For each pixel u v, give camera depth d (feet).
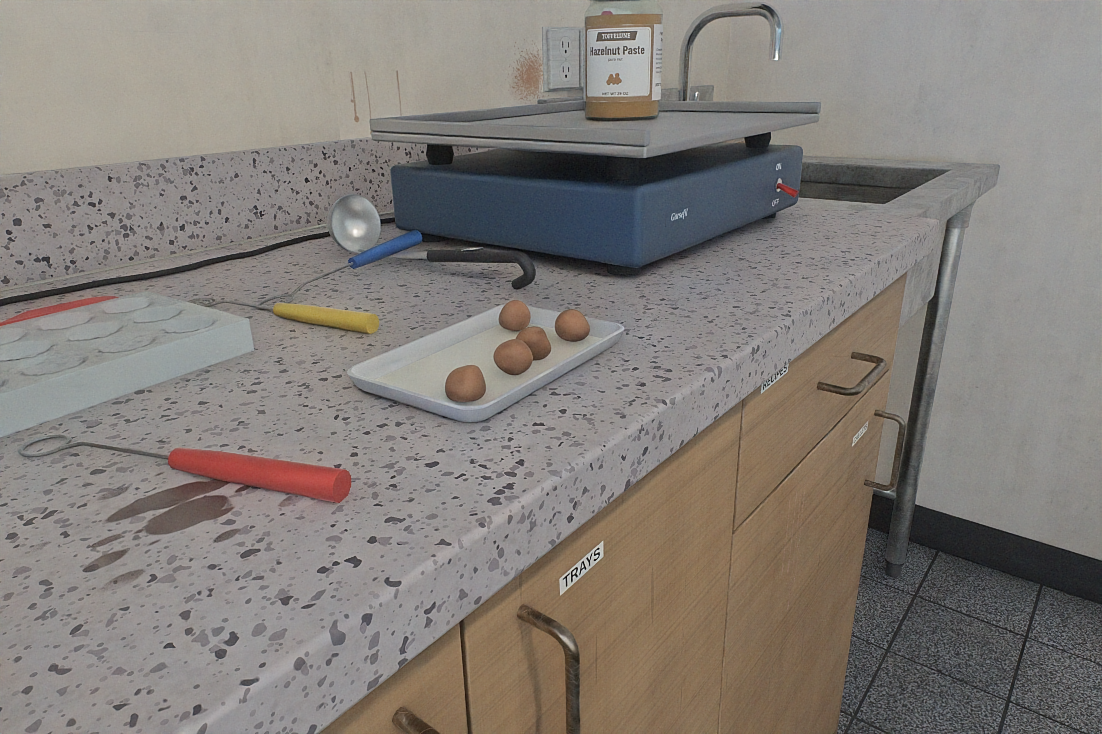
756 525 2.267
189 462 1.210
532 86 4.086
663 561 1.786
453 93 3.658
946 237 4.665
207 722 0.779
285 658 0.851
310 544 1.049
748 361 1.730
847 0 5.144
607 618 1.617
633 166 2.256
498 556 1.117
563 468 1.228
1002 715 4.441
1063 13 4.475
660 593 1.811
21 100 2.314
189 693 0.806
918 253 2.821
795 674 3.030
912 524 5.949
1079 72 4.509
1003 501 5.497
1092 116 4.532
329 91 3.125
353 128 3.253
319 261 2.578
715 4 5.433
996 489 5.501
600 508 1.330
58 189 2.368
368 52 3.234
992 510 5.563
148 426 1.410
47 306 2.148
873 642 4.986
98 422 1.432
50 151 2.399
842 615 3.503
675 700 2.039
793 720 3.165
